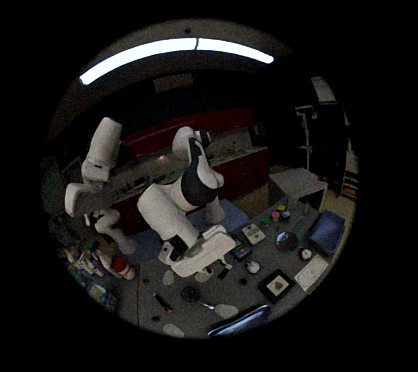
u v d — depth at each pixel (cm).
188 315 16.8
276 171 282.6
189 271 25.1
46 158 80.1
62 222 119.7
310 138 155.2
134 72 118.2
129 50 44.7
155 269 39.1
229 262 36.3
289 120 196.1
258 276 25.6
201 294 25.2
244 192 220.8
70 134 127.0
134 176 205.5
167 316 16.1
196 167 26.0
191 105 200.7
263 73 179.6
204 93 199.4
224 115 190.5
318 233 25.3
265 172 225.5
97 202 22.7
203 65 162.8
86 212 17.7
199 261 25.5
